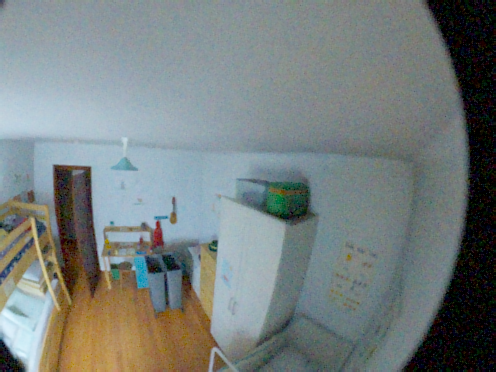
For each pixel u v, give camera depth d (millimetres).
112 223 2617
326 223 1168
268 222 1107
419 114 112
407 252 336
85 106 384
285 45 150
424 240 165
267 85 266
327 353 715
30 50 79
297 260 1108
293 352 991
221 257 1673
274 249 1035
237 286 1369
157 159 3126
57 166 2083
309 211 1349
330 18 87
